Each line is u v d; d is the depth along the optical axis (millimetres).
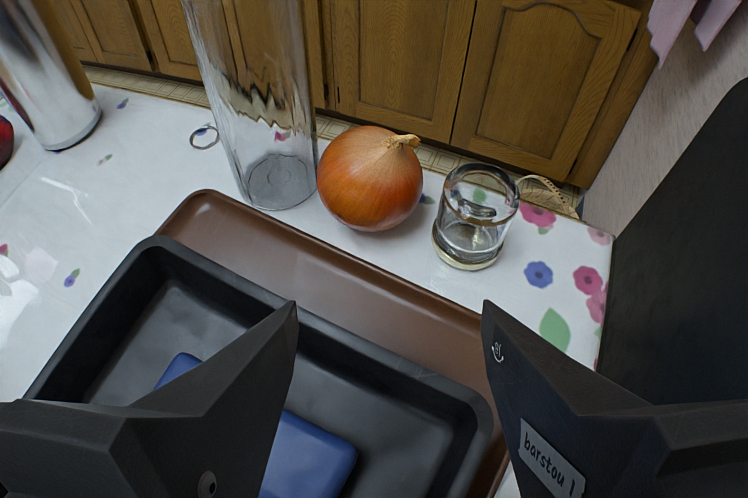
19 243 329
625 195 863
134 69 1654
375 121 1314
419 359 281
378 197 289
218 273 261
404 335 290
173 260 276
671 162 647
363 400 262
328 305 301
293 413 235
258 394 95
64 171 377
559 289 318
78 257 323
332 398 263
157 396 76
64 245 329
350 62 1163
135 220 345
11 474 51
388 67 1141
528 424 89
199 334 282
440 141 1280
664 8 592
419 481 236
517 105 1080
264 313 261
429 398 240
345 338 241
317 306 300
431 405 246
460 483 200
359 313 298
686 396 295
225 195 338
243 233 331
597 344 295
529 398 89
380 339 288
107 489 50
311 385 267
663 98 748
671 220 433
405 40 1051
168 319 286
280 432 222
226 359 91
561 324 303
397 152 288
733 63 482
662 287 409
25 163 384
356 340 240
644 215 520
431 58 1067
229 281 258
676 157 630
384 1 977
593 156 1116
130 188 364
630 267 516
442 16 956
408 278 321
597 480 61
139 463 52
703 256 342
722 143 353
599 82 915
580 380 80
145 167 377
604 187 1054
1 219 344
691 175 408
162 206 353
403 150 294
